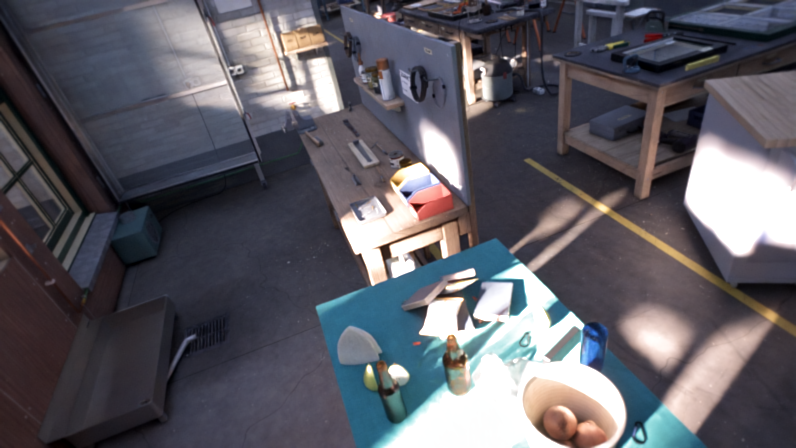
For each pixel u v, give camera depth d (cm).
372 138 268.3
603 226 300.8
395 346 146.8
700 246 268.8
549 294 152.8
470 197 187.1
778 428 178.7
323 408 225.7
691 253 265.5
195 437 225.8
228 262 350.0
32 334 233.8
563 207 326.8
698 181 268.0
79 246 333.9
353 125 292.0
